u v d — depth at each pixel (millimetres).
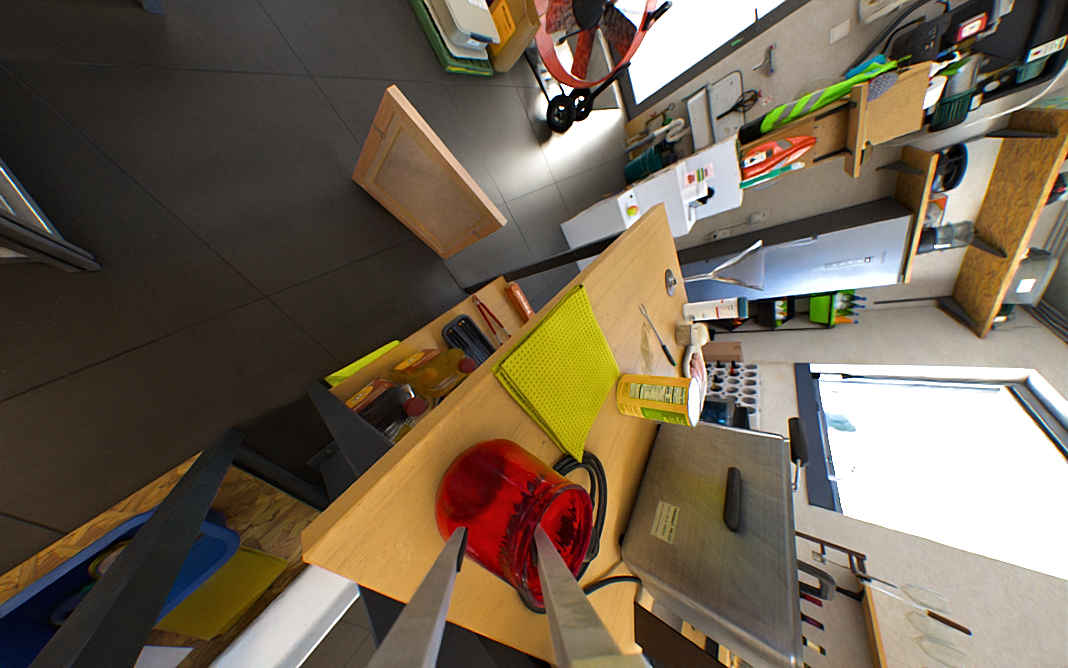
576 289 311
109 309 573
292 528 674
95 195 565
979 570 1178
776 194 2409
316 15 856
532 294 1572
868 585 1082
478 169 1311
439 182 817
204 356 665
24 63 516
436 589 97
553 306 309
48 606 447
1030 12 1402
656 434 526
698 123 2174
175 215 640
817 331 2654
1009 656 1003
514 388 241
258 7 758
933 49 1467
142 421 598
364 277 931
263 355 742
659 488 412
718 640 360
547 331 275
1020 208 1585
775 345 2739
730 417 1870
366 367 671
